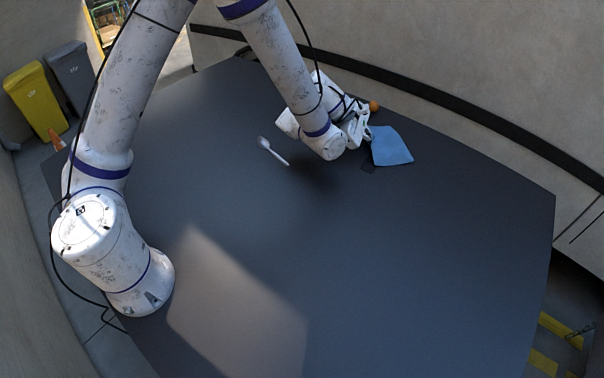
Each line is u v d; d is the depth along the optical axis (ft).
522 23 2.570
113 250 1.555
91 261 1.455
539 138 3.284
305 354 1.884
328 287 2.225
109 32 14.198
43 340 3.043
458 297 2.109
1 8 5.398
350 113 3.143
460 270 2.270
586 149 2.829
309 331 1.995
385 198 2.825
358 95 5.170
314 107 2.204
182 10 1.481
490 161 3.220
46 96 7.456
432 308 2.066
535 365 3.736
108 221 1.517
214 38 6.717
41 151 8.111
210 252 2.443
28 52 7.137
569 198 3.395
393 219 2.652
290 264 2.365
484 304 2.047
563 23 2.188
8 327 2.428
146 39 1.461
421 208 2.734
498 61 3.117
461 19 3.096
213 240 2.524
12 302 2.913
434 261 2.343
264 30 1.514
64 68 7.479
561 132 3.006
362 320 2.038
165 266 2.181
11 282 3.247
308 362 1.846
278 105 3.999
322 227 2.607
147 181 3.036
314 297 2.172
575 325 4.066
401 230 2.568
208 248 2.469
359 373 1.782
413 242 2.478
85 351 4.068
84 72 8.191
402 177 3.020
